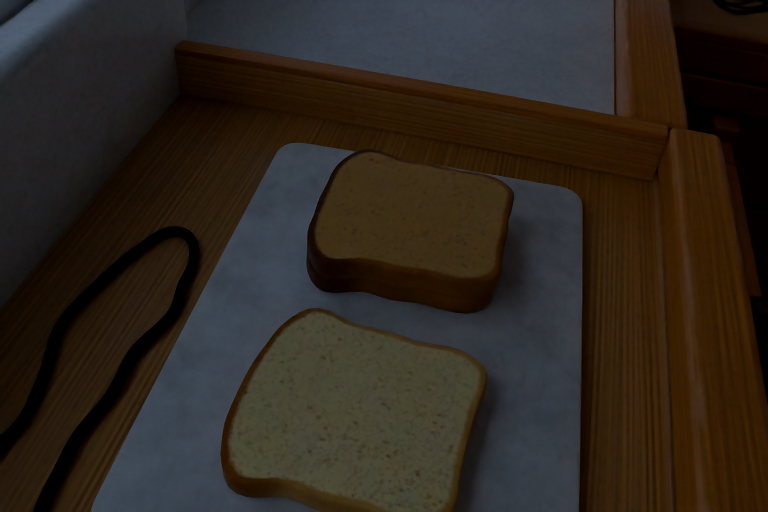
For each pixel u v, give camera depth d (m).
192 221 0.466
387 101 0.535
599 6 0.708
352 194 0.441
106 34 0.452
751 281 0.941
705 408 0.331
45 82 0.402
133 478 0.324
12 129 0.382
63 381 0.370
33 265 0.426
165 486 0.323
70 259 0.434
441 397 0.352
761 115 1.185
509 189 0.453
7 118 0.376
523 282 0.431
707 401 0.334
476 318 0.408
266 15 0.648
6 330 0.392
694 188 0.454
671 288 0.415
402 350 0.372
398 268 0.397
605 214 0.496
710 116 1.235
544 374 0.382
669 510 0.334
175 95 0.567
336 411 0.343
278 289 0.415
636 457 0.358
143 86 0.514
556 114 0.510
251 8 0.657
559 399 0.371
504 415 0.362
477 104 0.519
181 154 0.516
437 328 0.401
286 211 0.464
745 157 1.268
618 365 0.401
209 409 0.354
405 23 0.652
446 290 0.399
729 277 0.396
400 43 0.624
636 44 0.594
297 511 0.318
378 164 0.464
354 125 0.555
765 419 0.329
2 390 0.363
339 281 0.409
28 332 0.392
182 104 0.563
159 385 0.362
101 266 0.432
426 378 0.360
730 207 0.443
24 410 0.349
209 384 0.365
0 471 0.331
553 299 0.422
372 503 0.310
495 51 0.624
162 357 0.386
